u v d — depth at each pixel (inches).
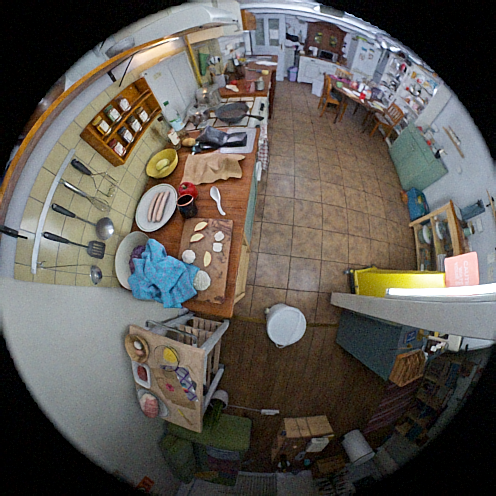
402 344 20.75
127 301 27.12
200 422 20.07
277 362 52.76
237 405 49.53
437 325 9.94
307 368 51.20
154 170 27.72
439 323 9.64
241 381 52.02
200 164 27.29
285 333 43.51
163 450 18.41
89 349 14.36
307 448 25.94
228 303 22.96
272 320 43.86
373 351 29.09
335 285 56.39
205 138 26.71
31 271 5.14
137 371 21.82
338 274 57.01
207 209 25.83
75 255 13.83
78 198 12.73
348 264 57.37
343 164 65.65
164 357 21.93
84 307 15.40
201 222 24.26
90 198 14.34
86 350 13.57
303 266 58.65
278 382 50.94
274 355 53.42
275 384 50.84
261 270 59.51
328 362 50.83
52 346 6.39
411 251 55.10
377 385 44.33
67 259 12.22
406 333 20.90
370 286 43.06
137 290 19.32
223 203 25.80
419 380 37.29
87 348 13.96
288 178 65.59
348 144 68.26
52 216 8.49
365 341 34.23
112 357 19.73
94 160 13.36
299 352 52.87
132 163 22.38
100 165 15.02
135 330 24.55
